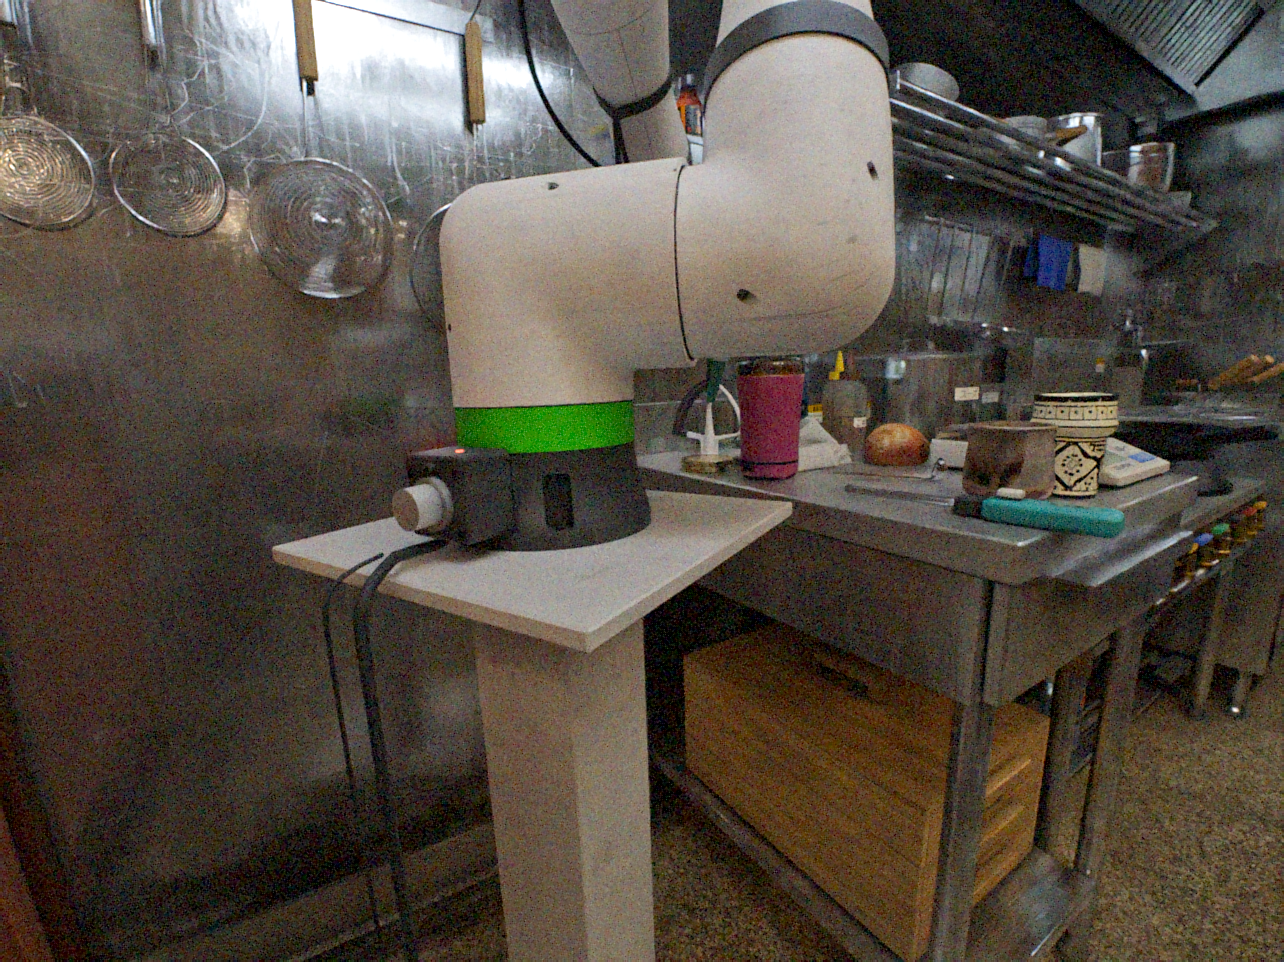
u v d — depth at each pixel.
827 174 0.315
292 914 0.930
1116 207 1.857
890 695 0.926
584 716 0.422
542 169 0.981
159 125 0.709
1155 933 0.907
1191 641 1.508
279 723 0.886
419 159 0.878
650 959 0.544
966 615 0.522
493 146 0.933
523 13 0.555
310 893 0.945
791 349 0.369
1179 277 2.308
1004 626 0.505
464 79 0.894
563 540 0.378
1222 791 1.209
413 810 1.022
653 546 0.379
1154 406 1.975
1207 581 1.465
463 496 0.341
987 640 0.540
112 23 0.669
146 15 0.662
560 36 0.963
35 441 0.691
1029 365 1.780
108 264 0.704
